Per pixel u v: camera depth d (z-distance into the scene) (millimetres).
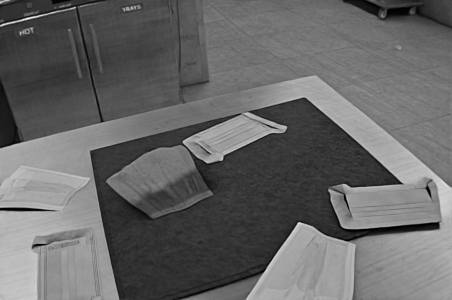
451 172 2050
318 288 546
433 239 610
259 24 4051
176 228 668
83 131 940
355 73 3045
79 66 1932
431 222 627
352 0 4648
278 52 3438
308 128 881
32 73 1922
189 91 2958
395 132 2383
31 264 620
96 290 576
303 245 618
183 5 2716
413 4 3998
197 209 702
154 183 697
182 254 622
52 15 1818
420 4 4026
